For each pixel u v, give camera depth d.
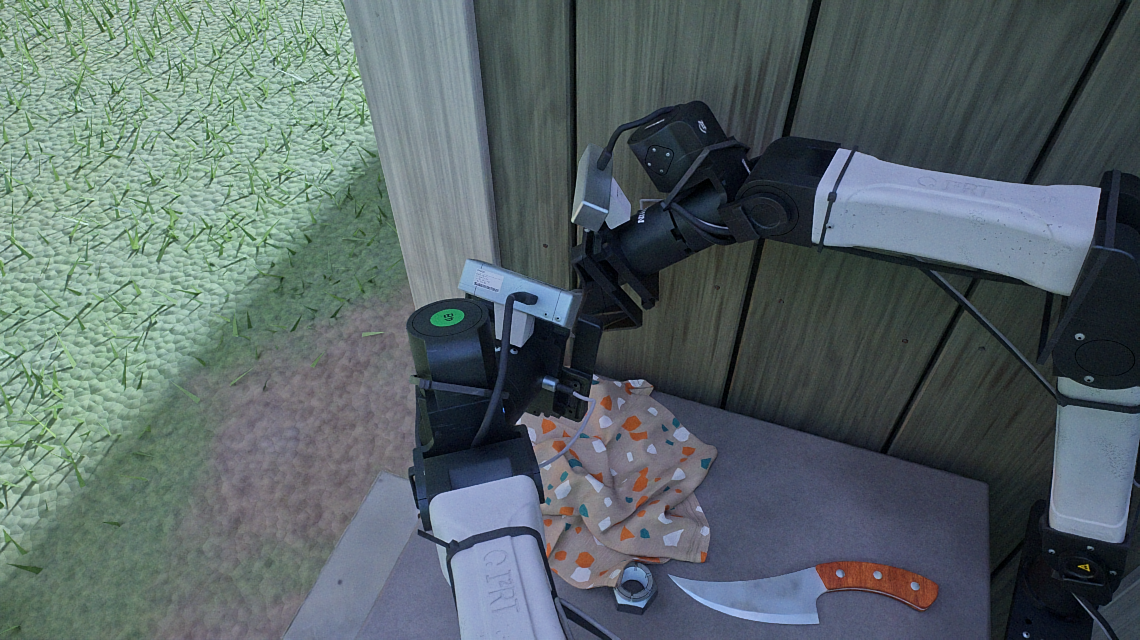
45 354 1.684
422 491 0.491
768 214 0.604
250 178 2.114
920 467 0.888
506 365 0.502
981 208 0.535
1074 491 0.653
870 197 0.566
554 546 0.807
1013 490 0.919
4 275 1.906
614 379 0.979
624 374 1.019
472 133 0.786
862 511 0.851
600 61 0.701
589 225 0.648
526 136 0.792
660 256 0.687
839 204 0.574
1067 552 0.688
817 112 0.664
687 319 0.903
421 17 0.709
